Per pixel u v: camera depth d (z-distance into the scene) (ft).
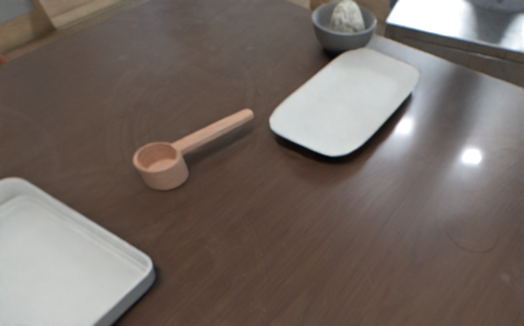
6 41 5.763
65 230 0.975
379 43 1.626
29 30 5.943
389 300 0.921
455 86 1.471
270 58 1.512
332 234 1.025
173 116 1.274
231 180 1.121
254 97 1.360
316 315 0.889
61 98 1.290
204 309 0.882
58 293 0.875
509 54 1.853
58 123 1.219
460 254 1.012
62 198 1.047
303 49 1.565
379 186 1.139
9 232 0.962
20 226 0.974
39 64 1.392
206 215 1.041
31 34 5.996
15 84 1.318
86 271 0.911
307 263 0.968
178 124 1.253
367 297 0.923
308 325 0.874
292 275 0.946
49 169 1.105
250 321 0.872
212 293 0.907
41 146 1.156
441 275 0.971
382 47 1.608
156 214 1.034
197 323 0.862
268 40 1.588
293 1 7.348
